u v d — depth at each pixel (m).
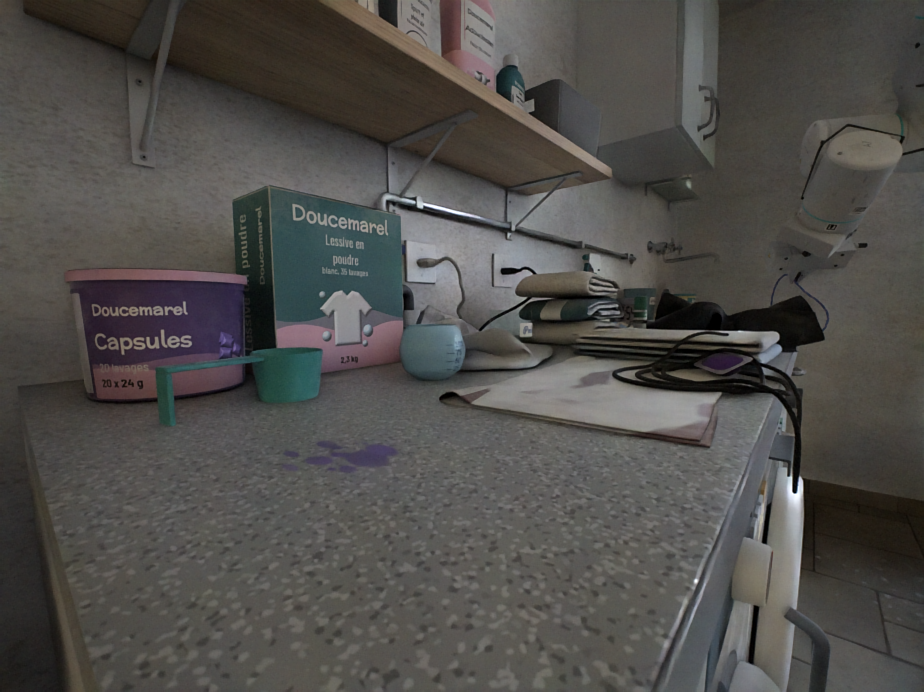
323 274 0.499
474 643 0.098
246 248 0.485
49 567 0.231
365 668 0.091
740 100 2.156
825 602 1.320
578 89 1.358
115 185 0.487
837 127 0.703
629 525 0.150
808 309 0.730
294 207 0.465
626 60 1.251
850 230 0.728
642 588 0.116
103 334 0.344
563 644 0.097
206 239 0.566
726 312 2.282
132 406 0.341
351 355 0.538
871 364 1.907
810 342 0.735
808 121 1.983
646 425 0.268
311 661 0.093
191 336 0.369
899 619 1.234
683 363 0.497
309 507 0.166
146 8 0.414
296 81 0.564
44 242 0.443
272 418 0.302
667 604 0.110
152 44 0.467
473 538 0.143
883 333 1.872
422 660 0.093
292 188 0.654
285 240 0.459
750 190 2.163
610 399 0.347
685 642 0.100
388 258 0.578
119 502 0.170
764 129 2.101
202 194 0.559
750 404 0.331
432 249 0.887
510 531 0.148
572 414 0.297
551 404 0.331
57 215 0.450
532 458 0.219
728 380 0.374
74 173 0.458
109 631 0.101
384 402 0.351
